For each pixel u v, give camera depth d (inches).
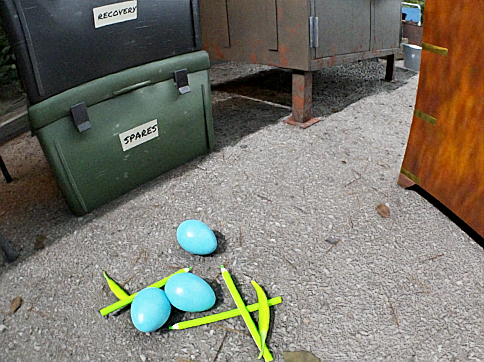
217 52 41.33
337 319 14.23
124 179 25.53
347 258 17.90
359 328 13.49
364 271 16.80
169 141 27.48
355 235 19.58
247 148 32.09
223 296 16.32
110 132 22.46
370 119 37.82
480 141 14.24
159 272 18.11
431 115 18.16
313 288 16.25
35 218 23.72
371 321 13.71
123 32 19.33
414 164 21.53
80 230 22.02
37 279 17.23
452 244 17.24
